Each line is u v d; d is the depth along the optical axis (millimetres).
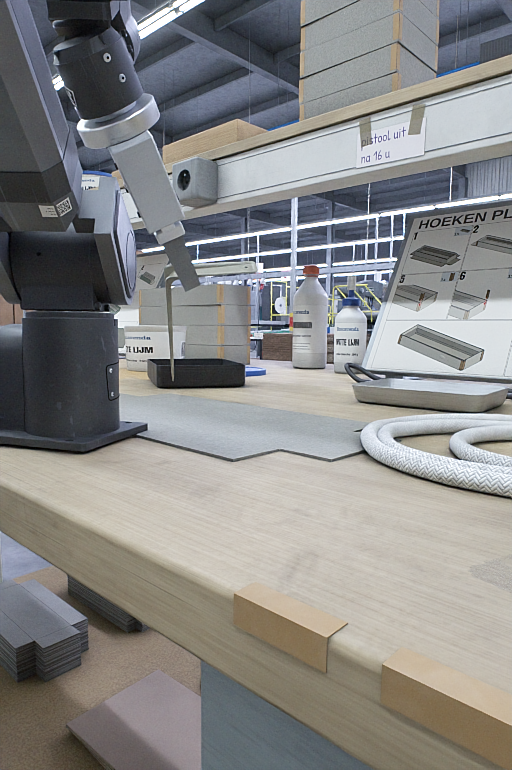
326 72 883
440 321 814
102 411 363
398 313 869
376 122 796
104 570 214
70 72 417
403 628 144
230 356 1127
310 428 421
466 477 266
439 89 725
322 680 141
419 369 799
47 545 247
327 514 233
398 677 125
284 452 348
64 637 1179
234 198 1005
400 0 791
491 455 301
